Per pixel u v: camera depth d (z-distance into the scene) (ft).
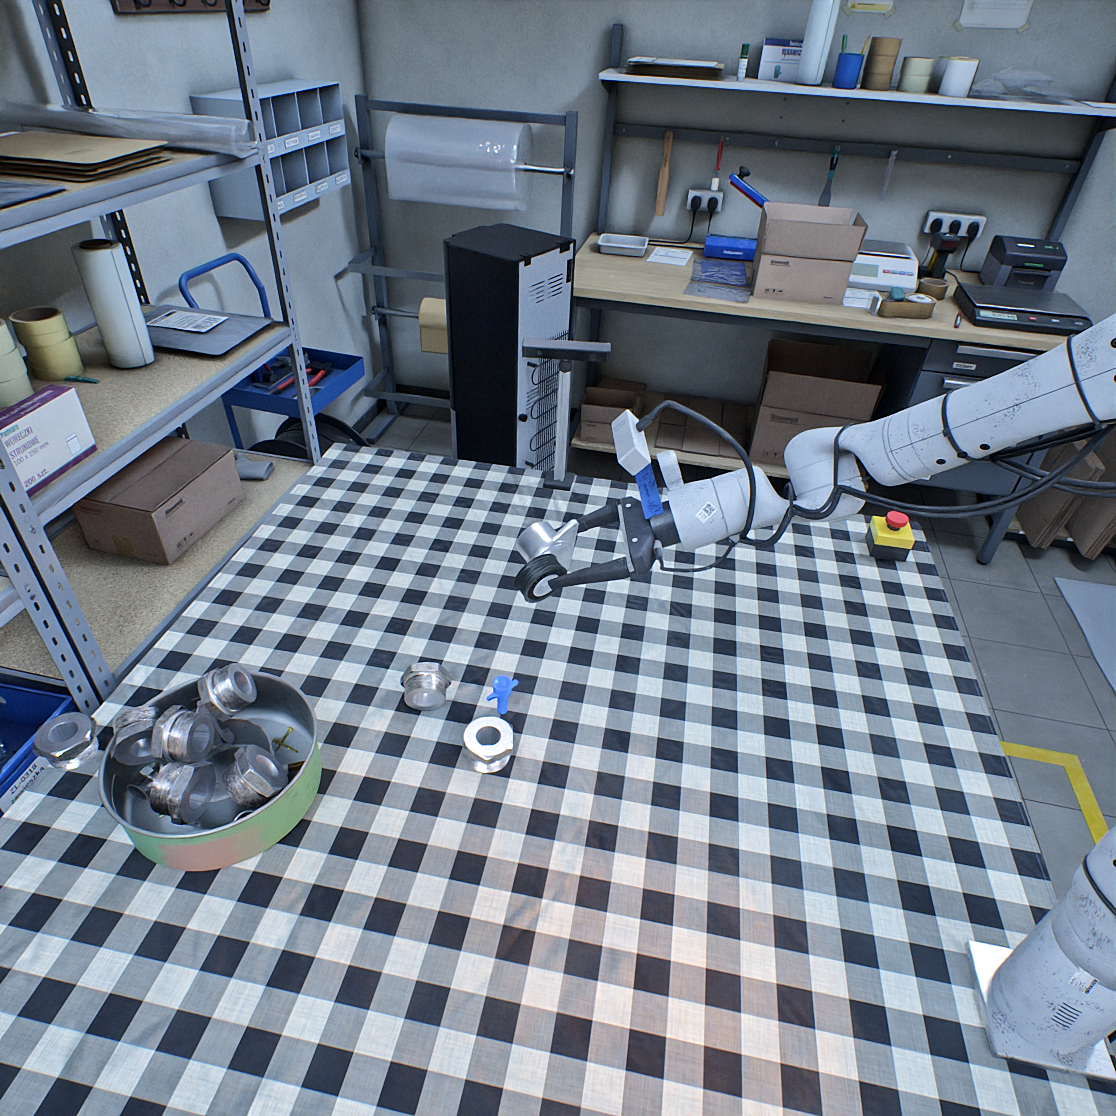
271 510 6.160
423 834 3.040
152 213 6.505
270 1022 2.470
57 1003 2.487
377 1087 2.338
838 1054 2.468
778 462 9.689
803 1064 2.441
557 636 4.006
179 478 5.598
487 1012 2.523
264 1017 2.481
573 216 10.200
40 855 2.896
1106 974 2.170
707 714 3.616
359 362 7.565
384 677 3.715
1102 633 8.439
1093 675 7.918
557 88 9.333
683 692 3.724
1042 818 6.477
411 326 11.703
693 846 3.050
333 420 7.923
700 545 2.718
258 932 2.700
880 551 4.669
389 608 4.126
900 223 9.399
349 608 4.111
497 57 9.274
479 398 7.936
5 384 4.609
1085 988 2.239
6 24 4.952
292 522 4.734
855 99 8.740
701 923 2.798
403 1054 2.413
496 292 7.107
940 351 7.992
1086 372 1.869
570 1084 2.367
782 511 2.602
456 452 8.590
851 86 8.009
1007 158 8.659
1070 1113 2.364
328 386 7.092
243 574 4.304
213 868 2.860
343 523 4.750
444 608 4.146
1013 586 9.091
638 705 3.642
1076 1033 2.362
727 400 11.298
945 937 2.796
